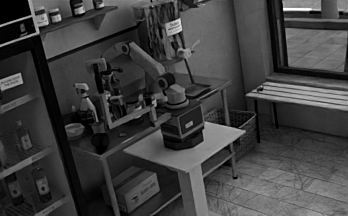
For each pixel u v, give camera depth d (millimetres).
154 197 3219
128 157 3568
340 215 3057
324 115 4054
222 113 4126
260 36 4164
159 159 2583
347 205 3141
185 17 3808
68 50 3070
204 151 2582
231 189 3564
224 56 4230
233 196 3474
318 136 4089
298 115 4240
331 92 3784
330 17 7252
